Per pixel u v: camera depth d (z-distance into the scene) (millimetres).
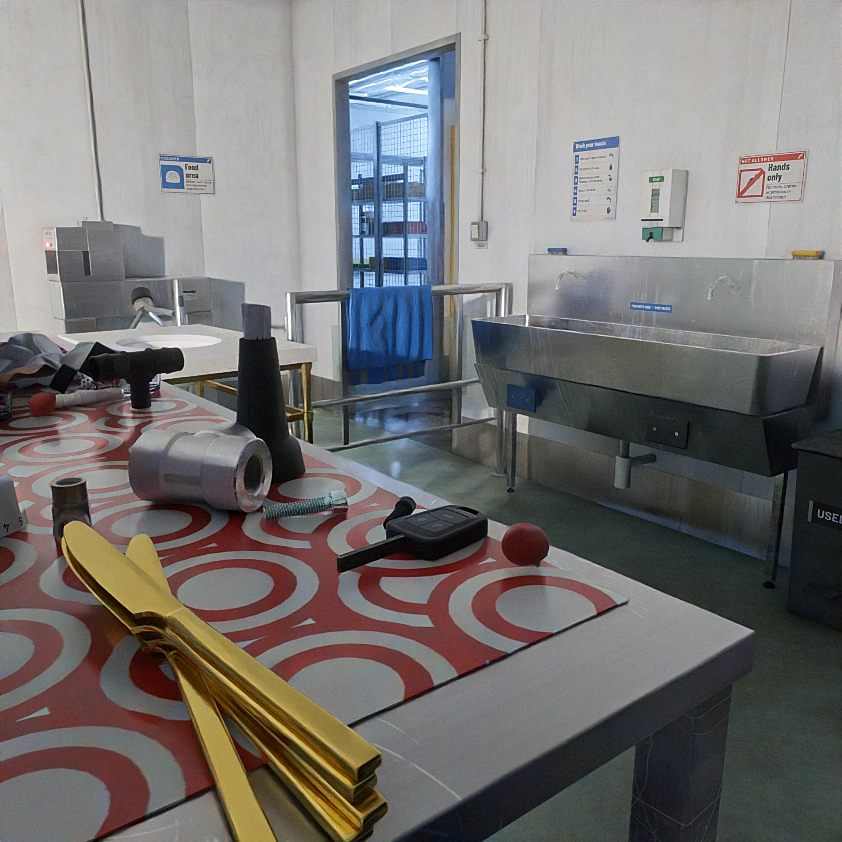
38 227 4419
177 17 4673
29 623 335
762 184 2708
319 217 5180
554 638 324
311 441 2613
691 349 2517
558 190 3469
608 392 2865
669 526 3238
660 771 340
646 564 2878
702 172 2892
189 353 2389
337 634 325
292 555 407
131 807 226
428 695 284
